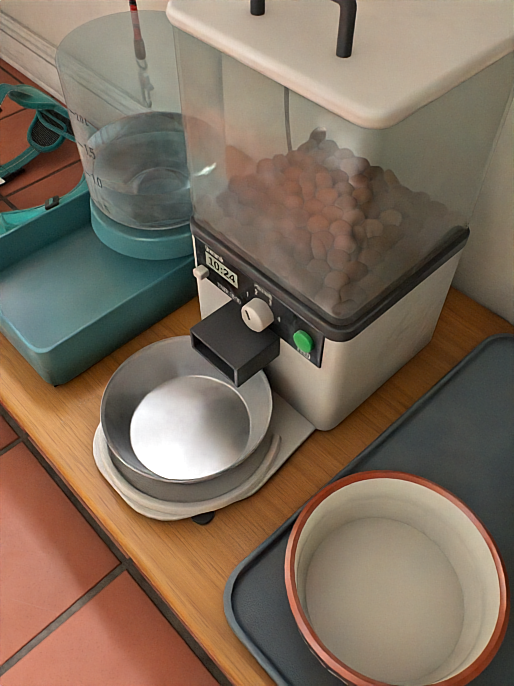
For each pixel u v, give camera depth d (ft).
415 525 1.646
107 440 1.667
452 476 1.777
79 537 2.112
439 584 1.563
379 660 1.455
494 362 2.028
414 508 1.620
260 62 1.150
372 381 1.859
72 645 1.904
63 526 2.136
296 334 1.581
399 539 1.634
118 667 1.867
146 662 1.875
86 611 1.965
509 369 2.011
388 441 1.844
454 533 1.567
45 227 2.241
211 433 1.832
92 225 2.173
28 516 2.157
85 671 1.860
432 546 1.622
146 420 1.858
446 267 1.724
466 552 1.544
